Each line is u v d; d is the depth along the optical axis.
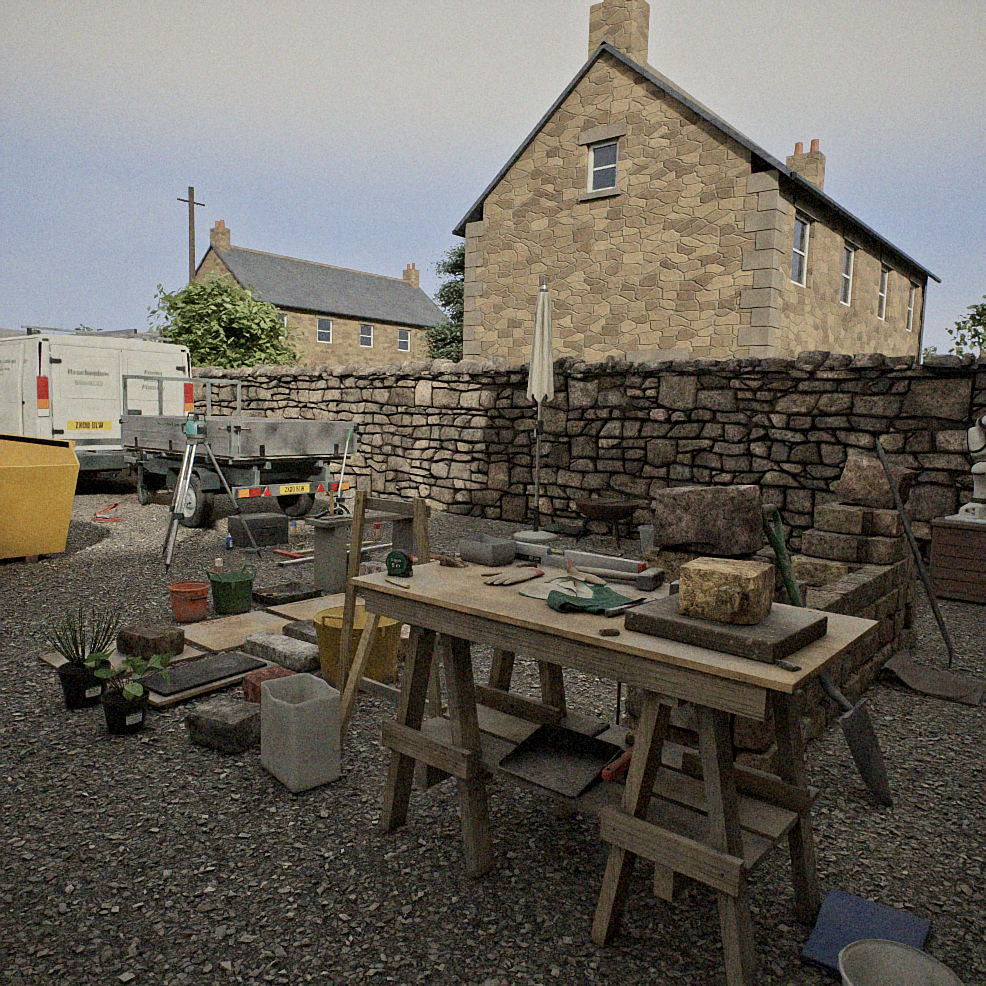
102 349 9.414
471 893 1.968
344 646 3.043
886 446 6.090
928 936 1.850
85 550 6.277
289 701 2.671
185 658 3.651
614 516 6.947
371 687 2.987
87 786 2.458
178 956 1.715
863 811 2.434
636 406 7.525
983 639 4.416
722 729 1.600
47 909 1.862
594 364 7.784
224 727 2.690
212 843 2.158
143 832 2.204
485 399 8.657
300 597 4.805
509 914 1.883
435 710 2.742
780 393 6.596
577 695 3.365
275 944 1.750
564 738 2.155
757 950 1.778
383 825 2.245
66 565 5.661
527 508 8.461
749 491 2.532
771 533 2.612
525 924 1.856
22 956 1.704
